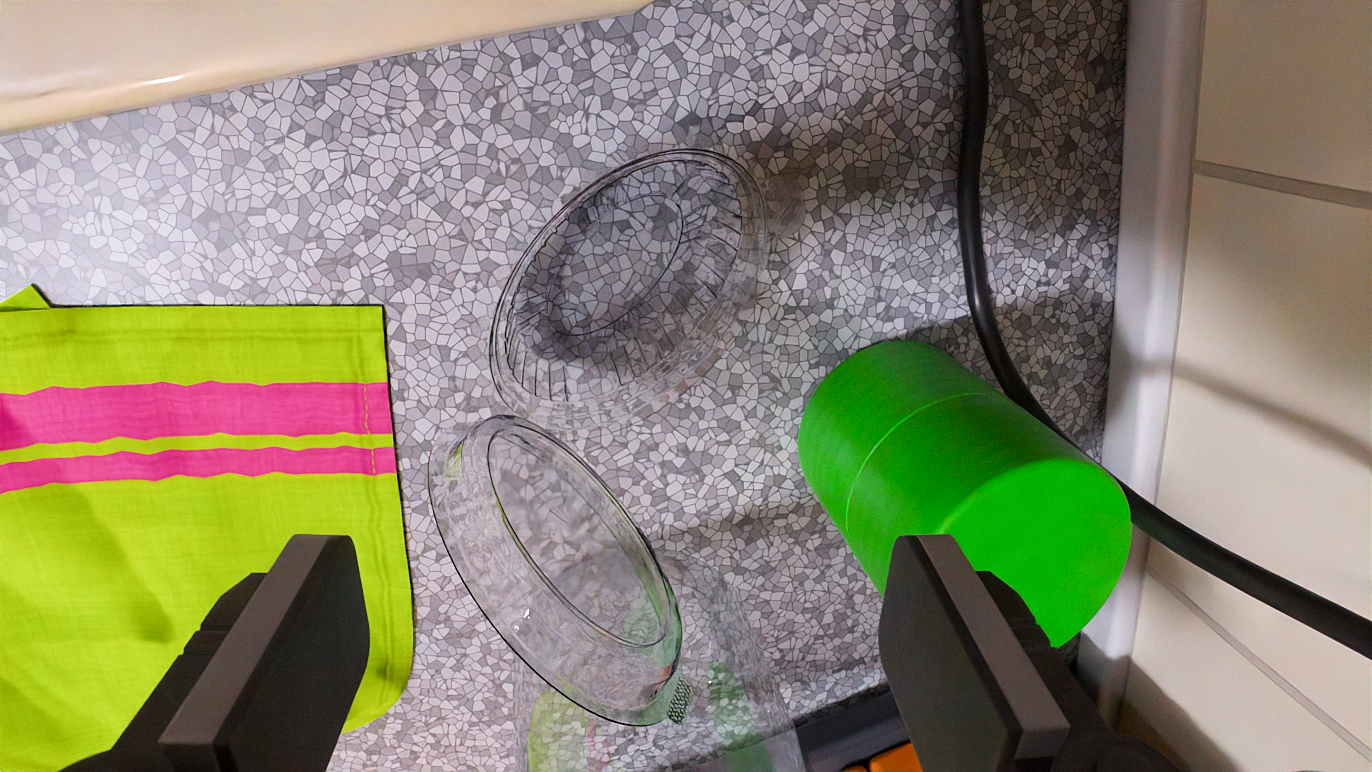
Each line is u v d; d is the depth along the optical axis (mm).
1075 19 226
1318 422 200
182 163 192
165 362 207
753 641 288
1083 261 258
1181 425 254
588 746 292
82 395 204
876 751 294
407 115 200
